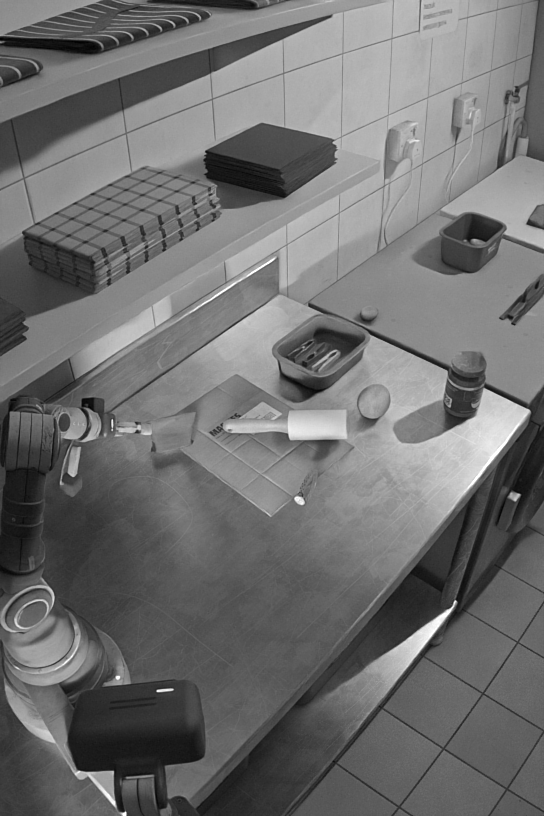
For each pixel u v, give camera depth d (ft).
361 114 5.133
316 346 4.786
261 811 4.675
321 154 3.607
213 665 3.150
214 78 3.845
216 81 3.869
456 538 5.888
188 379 4.604
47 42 2.397
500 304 5.414
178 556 3.601
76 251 2.816
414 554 3.566
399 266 5.834
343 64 4.679
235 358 4.744
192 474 4.007
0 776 2.740
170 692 1.586
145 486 3.951
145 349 4.406
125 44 2.370
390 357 4.707
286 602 3.387
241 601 3.398
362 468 4.001
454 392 4.151
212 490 3.918
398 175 5.983
